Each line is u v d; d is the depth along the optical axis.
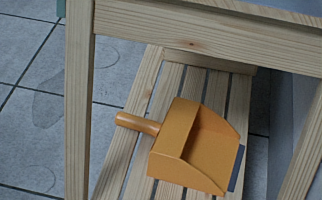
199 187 1.321
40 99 1.869
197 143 1.457
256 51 0.922
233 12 0.886
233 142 1.478
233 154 1.441
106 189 1.295
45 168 1.621
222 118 1.471
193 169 1.292
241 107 1.610
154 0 0.896
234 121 1.555
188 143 1.453
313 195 1.064
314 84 1.280
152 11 0.909
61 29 2.233
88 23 0.928
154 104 1.570
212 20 0.901
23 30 2.194
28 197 1.524
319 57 0.909
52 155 1.668
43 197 1.532
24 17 2.274
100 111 1.860
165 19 0.914
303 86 1.419
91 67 1.010
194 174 1.301
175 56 1.726
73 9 0.916
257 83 2.105
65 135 1.092
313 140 1.000
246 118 1.572
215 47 0.931
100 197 1.273
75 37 0.949
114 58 2.116
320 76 0.931
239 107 1.608
